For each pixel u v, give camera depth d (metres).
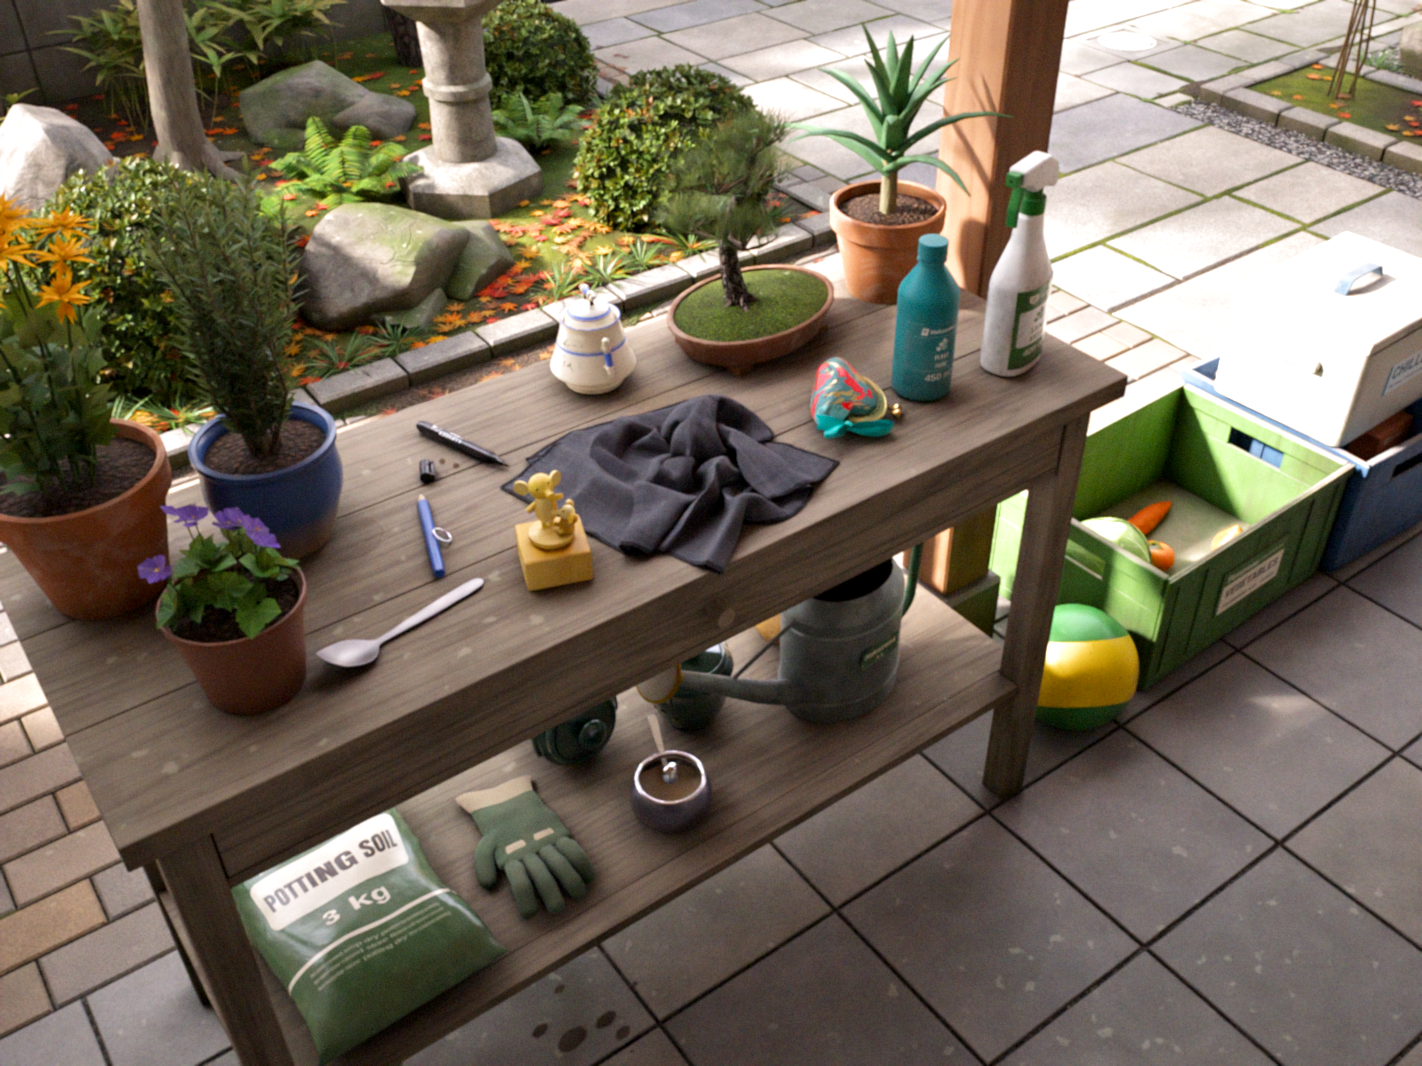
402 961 1.500
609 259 3.470
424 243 3.177
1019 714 1.949
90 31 4.215
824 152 4.089
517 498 1.440
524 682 1.256
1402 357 2.326
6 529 1.192
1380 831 2.005
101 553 1.231
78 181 2.895
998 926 1.881
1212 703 2.220
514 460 1.496
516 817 1.718
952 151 1.797
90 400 1.165
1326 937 1.861
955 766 2.117
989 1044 1.738
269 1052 1.336
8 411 1.205
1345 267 2.441
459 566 1.349
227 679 1.149
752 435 1.520
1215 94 4.363
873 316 1.748
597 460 1.470
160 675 1.229
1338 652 2.314
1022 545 1.795
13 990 1.818
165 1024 1.775
